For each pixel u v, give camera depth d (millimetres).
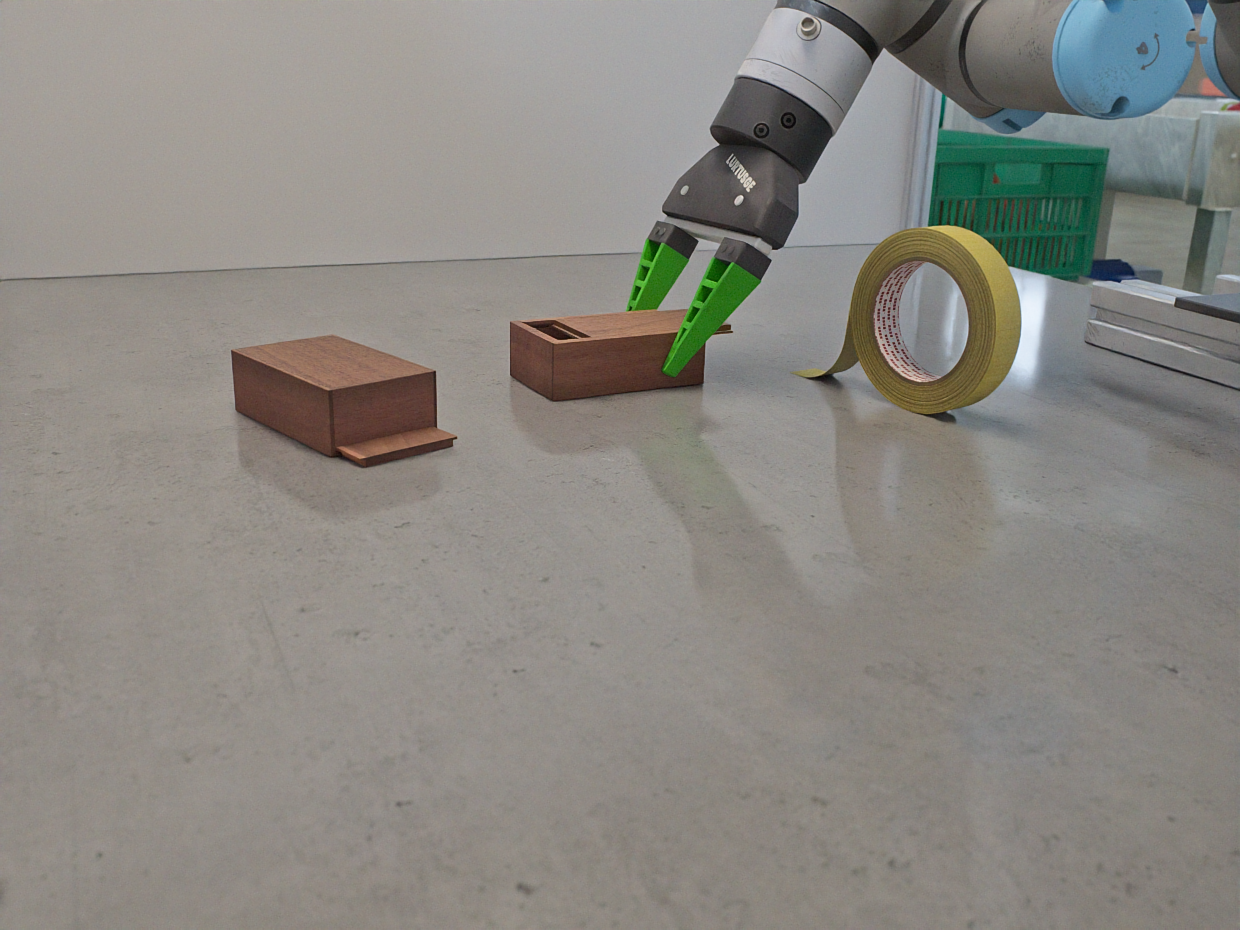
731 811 278
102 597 373
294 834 264
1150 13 524
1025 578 410
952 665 349
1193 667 351
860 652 355
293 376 516
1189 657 357
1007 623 376
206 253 905
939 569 415
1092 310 874
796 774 293
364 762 292
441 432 530
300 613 367
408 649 347
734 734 309
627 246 1048
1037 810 281
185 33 852
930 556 426
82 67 831
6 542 411
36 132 832
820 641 361
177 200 885
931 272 1009
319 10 884
